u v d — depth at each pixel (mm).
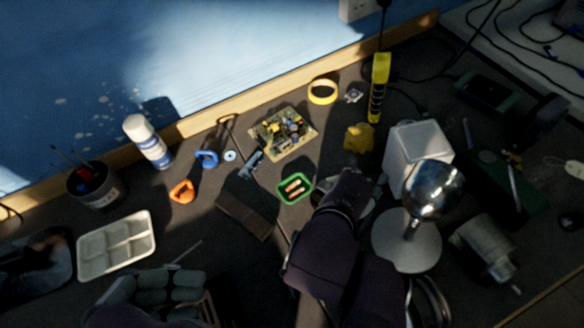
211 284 687
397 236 703
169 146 939
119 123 843
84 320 186
